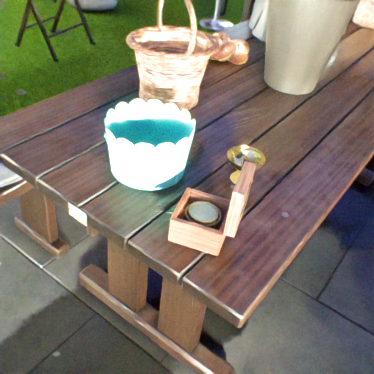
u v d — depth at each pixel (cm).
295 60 128.5
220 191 94.7
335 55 166.9
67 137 104.2
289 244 84.3
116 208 86.8
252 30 176.6
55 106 114.8
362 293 174.6
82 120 110.9
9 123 106.2
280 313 162.8
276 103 130.1
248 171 74.6
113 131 95.7
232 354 147.7
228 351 148.4
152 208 88.0
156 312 149.6
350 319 164.4
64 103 116.5
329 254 189.7
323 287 175.5
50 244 170.1
